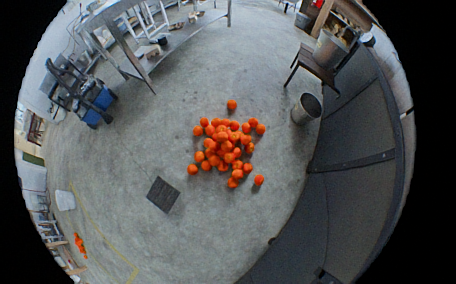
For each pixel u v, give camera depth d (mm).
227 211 711
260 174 765
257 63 1024
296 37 1216
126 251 599
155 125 893
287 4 1291
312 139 804
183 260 604
